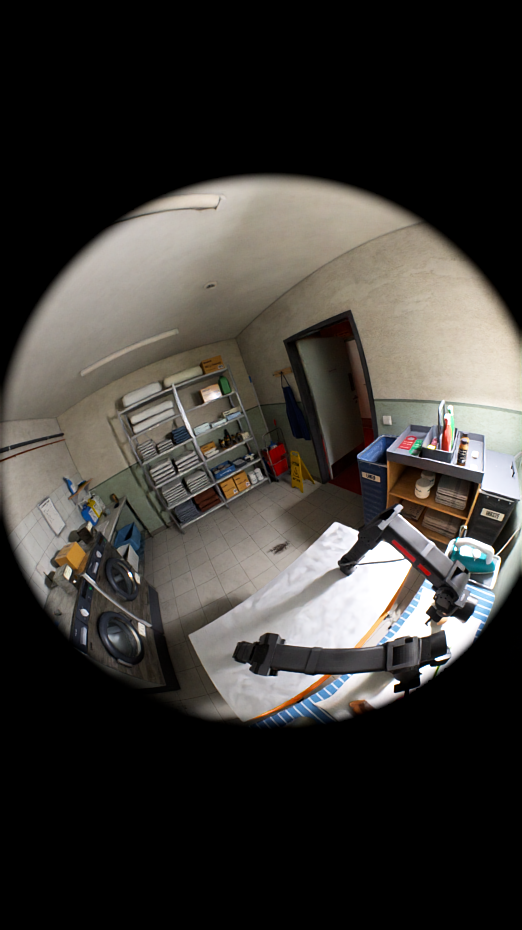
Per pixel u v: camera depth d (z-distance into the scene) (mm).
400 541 298
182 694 448
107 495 2247
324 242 728
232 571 1775
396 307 884
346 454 2828
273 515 2486
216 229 467
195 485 2664
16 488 533
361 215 376
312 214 430
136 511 2545
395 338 1038
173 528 2811
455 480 791
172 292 938
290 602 579
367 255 754
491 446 681
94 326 741
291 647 191
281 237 653
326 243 740
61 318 406
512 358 329
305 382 2250
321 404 2398
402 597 936
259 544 2064
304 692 431
